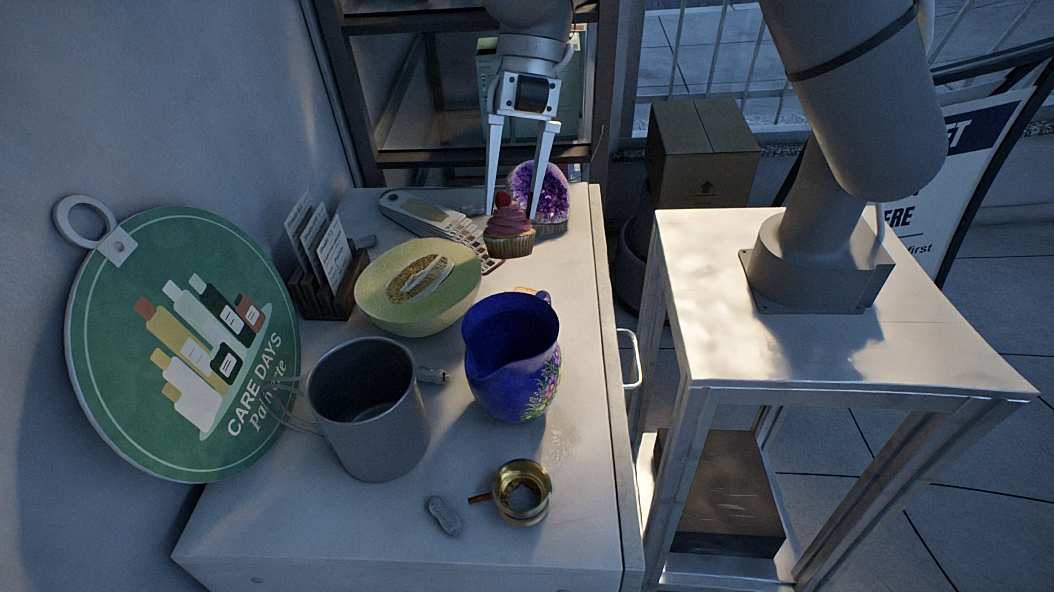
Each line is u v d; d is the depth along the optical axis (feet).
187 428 1.612
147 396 1.514
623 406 1.964
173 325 1.632
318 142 2.921
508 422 1.860
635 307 5.961
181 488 1.848
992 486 4.575
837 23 1.462
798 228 2.281
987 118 4.624
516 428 1.922
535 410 1.795
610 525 1.663
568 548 1.625
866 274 2.260
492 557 1.623
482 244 2.624
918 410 2.250
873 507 2.781
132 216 1.579
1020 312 5.762
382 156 3.376
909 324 2.345
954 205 4.986
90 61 1.536
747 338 2.351
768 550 3.667
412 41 4.761
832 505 4.471
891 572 4.147
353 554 1.660
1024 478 4.628
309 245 2.204
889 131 1.612
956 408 2.222
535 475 1.747
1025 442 4.827
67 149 1.453
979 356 2.218
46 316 1.389
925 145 1.642
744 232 2.847
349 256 2.461
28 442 1.365
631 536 1.644
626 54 5.589
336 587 1.823
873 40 1.474
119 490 1.604
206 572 1.785
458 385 2.072
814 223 2.220
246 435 1.818
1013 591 4.127
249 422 1.841
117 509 1.602
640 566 1.584
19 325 1.335
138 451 1.464
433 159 3.308
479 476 1.805
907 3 1.458
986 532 4.351
